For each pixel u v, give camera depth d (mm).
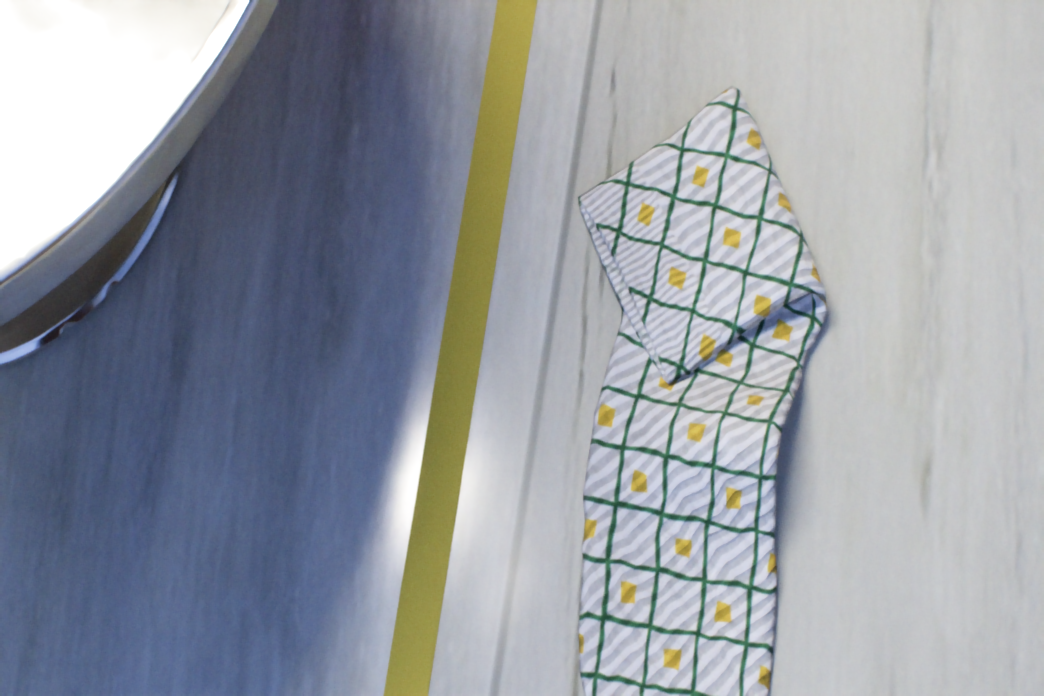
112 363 608
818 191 620
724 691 568
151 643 581
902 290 609
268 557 588
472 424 599
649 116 629
